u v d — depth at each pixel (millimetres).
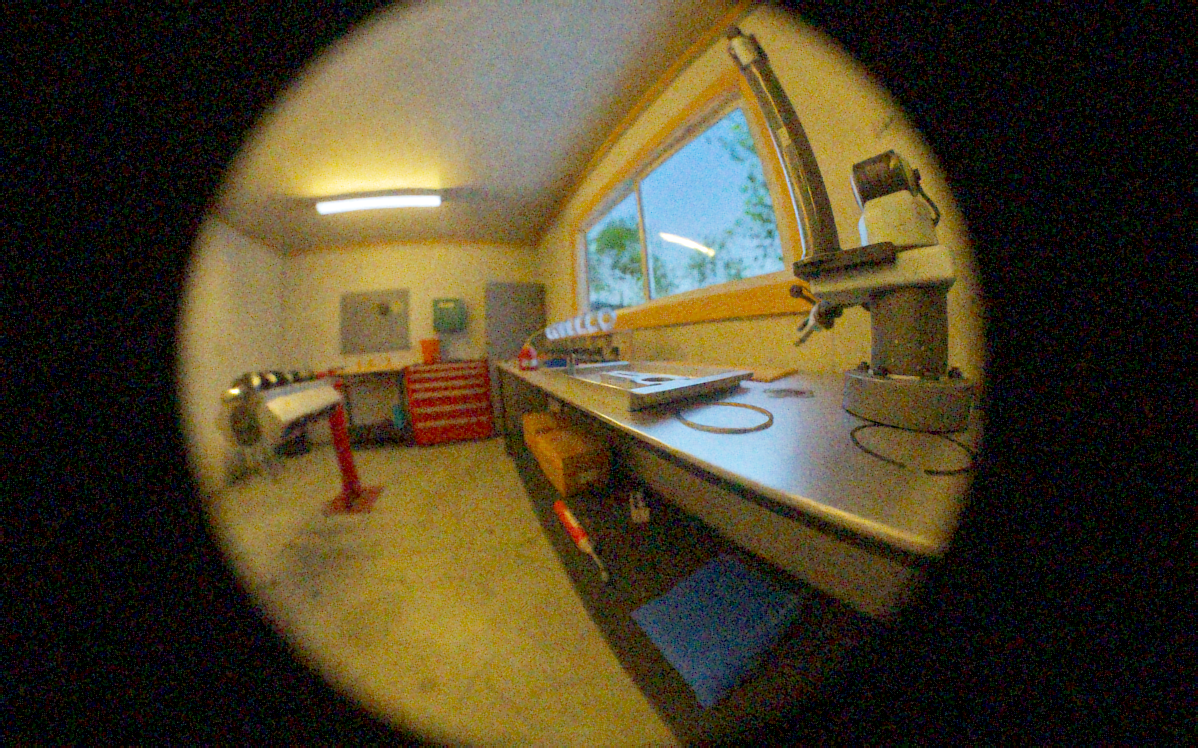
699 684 249
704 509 929
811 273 219
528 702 319
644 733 219
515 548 1030
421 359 2622
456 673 372
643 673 319
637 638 423
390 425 2282
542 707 307
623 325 1413
